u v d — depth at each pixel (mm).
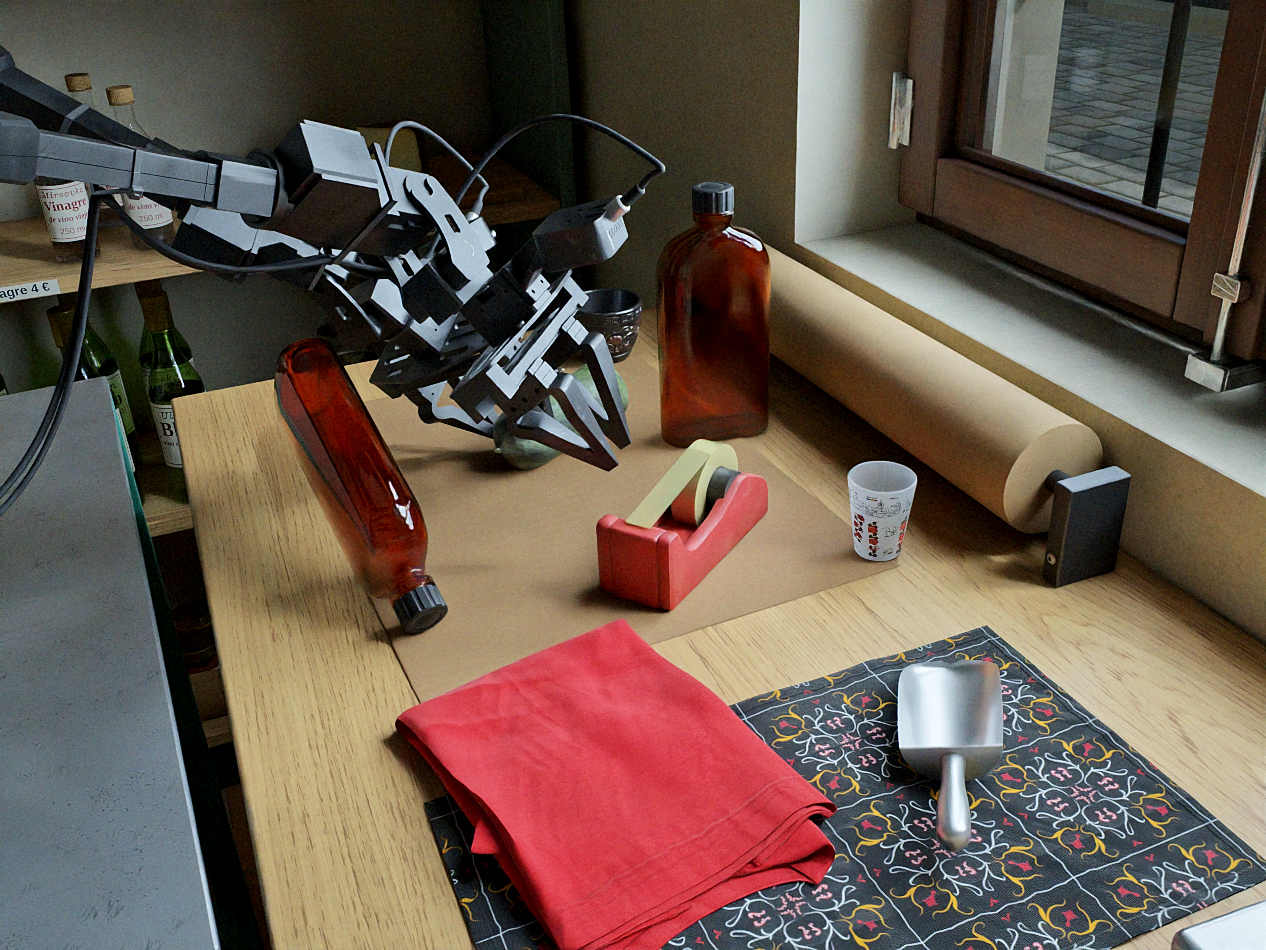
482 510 921
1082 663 728
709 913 570
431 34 1814
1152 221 897
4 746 705
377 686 736
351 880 600
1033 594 794
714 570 834
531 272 747
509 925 570
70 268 1492
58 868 619
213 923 586
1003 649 741
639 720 673
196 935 578
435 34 1816
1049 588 799
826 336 991
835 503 909
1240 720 678
